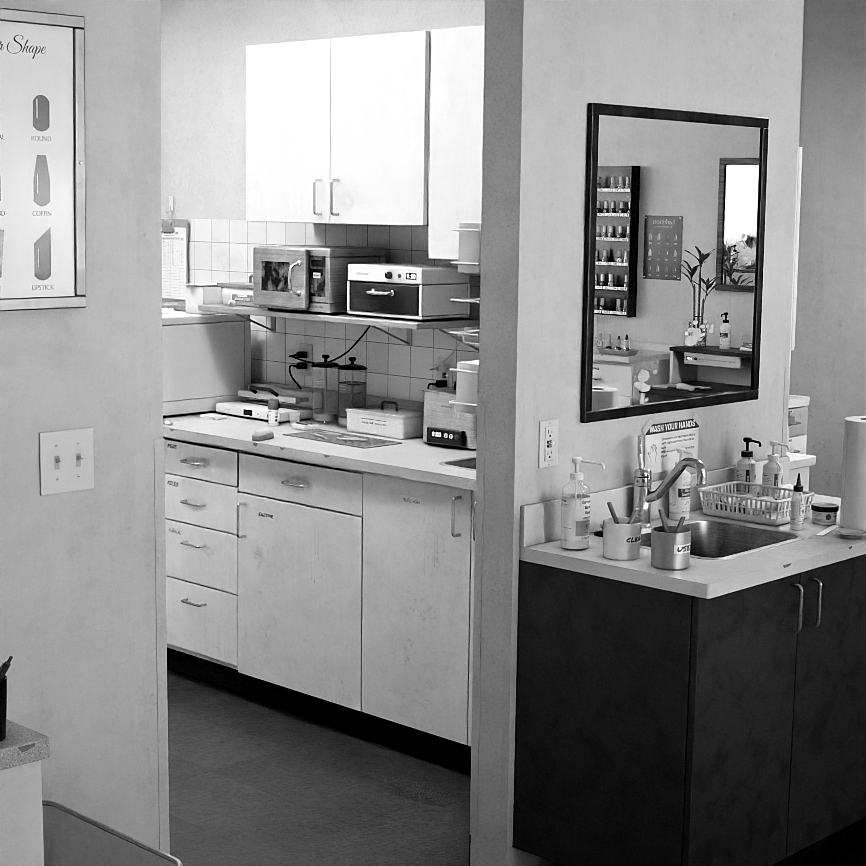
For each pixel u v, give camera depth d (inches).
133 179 120.40
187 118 251.42
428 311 205.76
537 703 156.57
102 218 118.82
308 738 204.55
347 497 200.93
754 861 154.10
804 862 166.59
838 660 161.45
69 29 114.70
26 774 94.54
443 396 207.29
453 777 191.36
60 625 119.90
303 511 206.57
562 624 153.52
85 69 116.41
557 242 155.83
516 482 155.11
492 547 157.70
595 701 151.59
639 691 147.93
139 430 123.20
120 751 125.02
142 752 126.56
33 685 118.74
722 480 179.11
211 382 236.99
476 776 161.84
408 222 203.77
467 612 188.46
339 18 226.46
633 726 148.76
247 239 244.08
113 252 119.82
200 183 250.63
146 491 124.26
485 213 154.44
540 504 157.08
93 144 117.58
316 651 207.30
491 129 152.97
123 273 120.65
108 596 122.74
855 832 173.82
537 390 155.99
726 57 172.56
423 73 199.73
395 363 224.91
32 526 117.30
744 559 151.89
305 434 216.96
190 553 223.77
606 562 149.92
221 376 238.20
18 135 112.71
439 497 189.88
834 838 170.61
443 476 187.76
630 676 148.49
